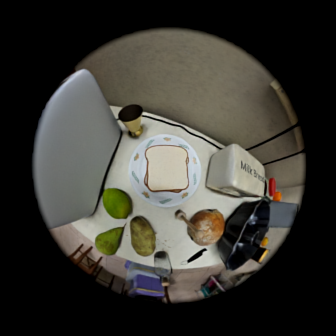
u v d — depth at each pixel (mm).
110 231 130
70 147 61
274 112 68
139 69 106
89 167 109
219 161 177
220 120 185
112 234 126
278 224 115
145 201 184
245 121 144
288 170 138
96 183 138
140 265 300
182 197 187
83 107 58
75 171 78
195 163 210
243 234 146
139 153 194
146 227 138
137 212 175
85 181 104
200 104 167
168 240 169
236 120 158
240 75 60
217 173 171
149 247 120
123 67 97
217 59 54
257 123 125
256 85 56
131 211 173
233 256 139
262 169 146
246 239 127
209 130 238
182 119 238
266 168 240
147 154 175
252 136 168
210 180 190
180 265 149
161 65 95
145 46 51
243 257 113
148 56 75
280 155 135
